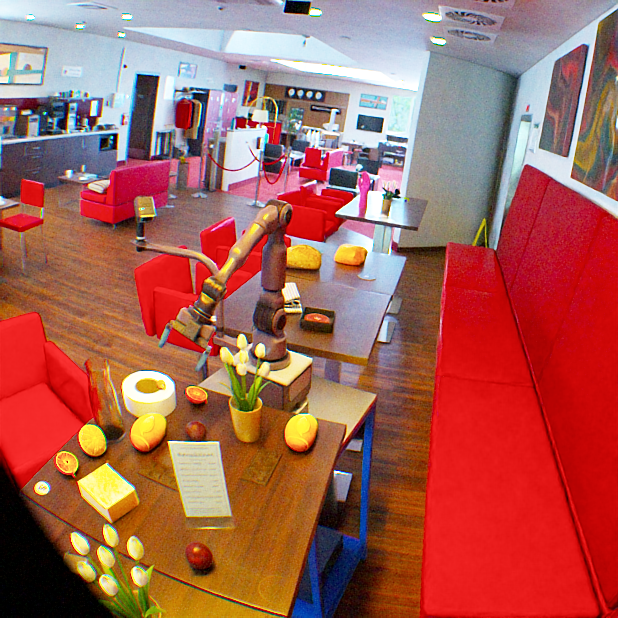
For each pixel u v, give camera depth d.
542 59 5.370
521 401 2.127
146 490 0.708
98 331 2.740
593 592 1.062
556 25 3.599
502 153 8.072
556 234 2.820
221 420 1.043
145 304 1.738
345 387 1.561
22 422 0.827
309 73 14.850
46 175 5.467
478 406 2.025
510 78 7.557
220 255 2.423
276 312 1.243
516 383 2.308
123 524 0.590
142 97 9.345
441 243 7.214
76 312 2.838
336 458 1.061
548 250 2.883
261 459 0.948
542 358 2.349
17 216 3.076
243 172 8.944
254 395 1.035
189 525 0.675
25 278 2.925
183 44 8.304
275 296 1.243
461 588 1.028
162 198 5.942
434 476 1.507
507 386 2.249
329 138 14.291
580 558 1.198
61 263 3.497
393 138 17.131
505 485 1.519
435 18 3.988
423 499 2.230
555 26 3.640
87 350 2.463
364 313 1.954
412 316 4.653
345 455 2.441
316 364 3.358
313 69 13.743
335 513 1.958
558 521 1.363
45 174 5.436
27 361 0.994
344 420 1.372
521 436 1.848
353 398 1.506
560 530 1.320
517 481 1.550
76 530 0.505
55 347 1.045
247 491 0.837
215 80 12.414
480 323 2.961
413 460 2.545
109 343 2.663
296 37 9.735
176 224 5.707
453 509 1.354
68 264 3.539
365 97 16.795
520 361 2.542
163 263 1.905
